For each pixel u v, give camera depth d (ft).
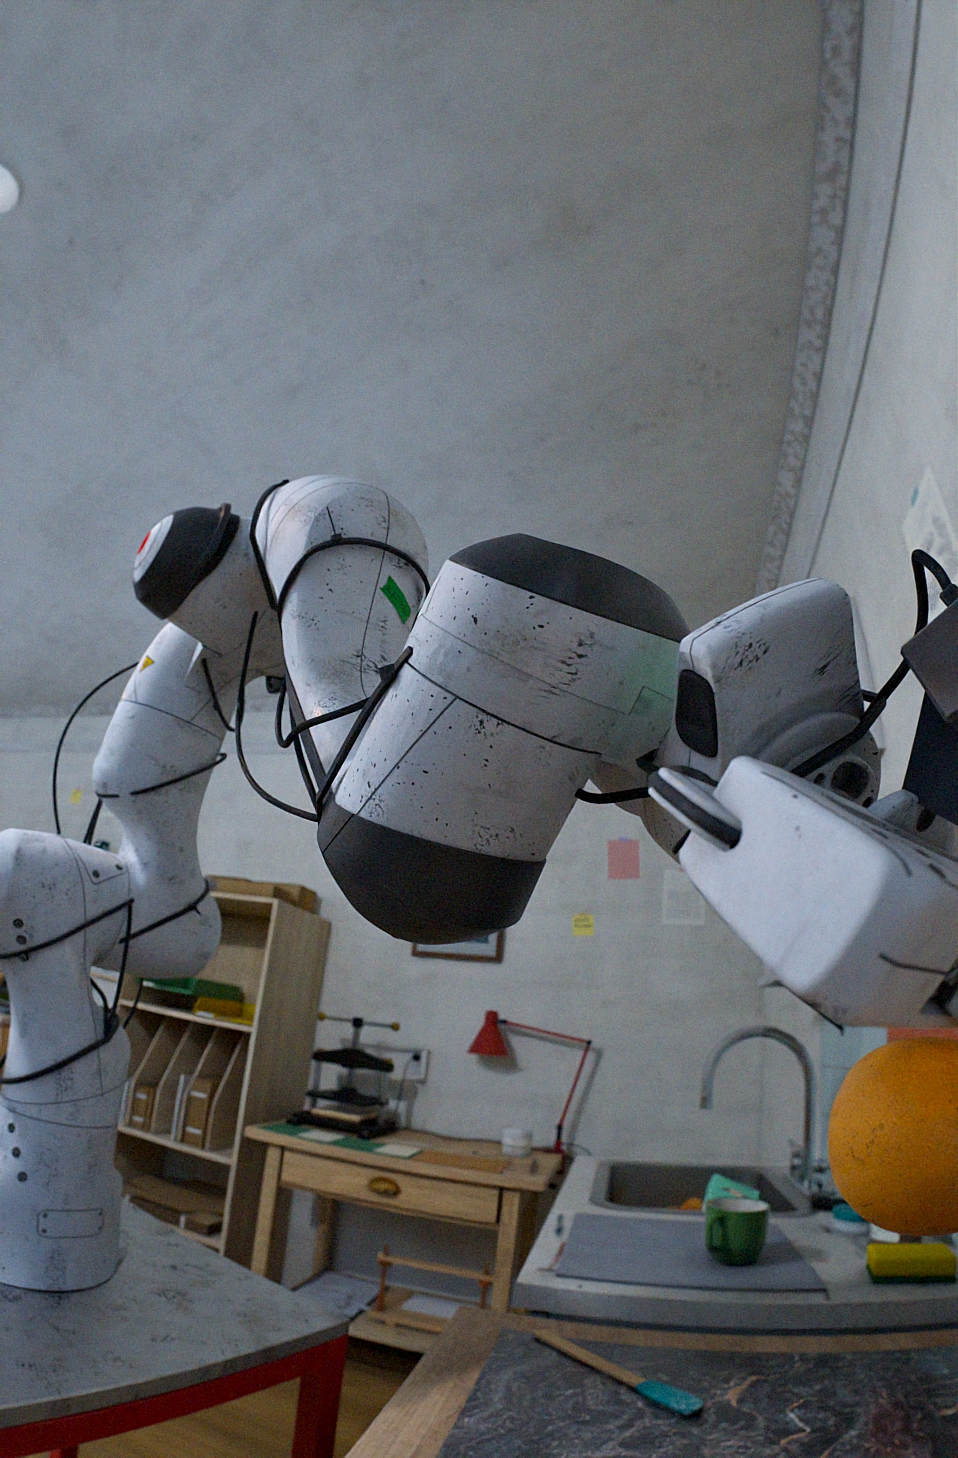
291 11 2.607
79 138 3.228
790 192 3.175
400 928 0.898
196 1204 6.484
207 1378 1.157
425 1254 6.479
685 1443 1.031
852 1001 0.370
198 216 3.764
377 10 2.597
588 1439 1.074
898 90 2.017
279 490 1.694
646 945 7.469
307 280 4.194
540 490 5.856
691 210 3.420
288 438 5.591
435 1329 5.135
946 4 1.481
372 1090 7.526
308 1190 5.686
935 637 0.581
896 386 2.919
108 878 1.849
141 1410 1.013
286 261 4.064
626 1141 6.541
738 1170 3.975
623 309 4.138
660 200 3.402
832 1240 2.295
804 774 0.700
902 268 2.562
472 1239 6.446
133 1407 1.003
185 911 1.980
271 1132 5.912
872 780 0.745
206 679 2.016
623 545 6.370
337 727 1.187
